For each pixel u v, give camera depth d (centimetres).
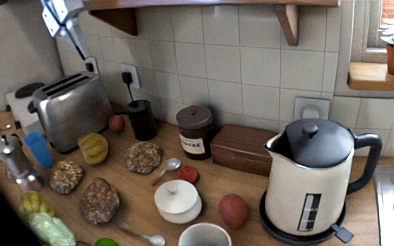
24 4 65.3
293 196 26.3
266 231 30.4
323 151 26.3
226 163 48.4
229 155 47.4
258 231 30.7
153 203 35.2
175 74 60.5
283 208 27.7
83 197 28.5
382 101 44.3
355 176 42.6
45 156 34.9
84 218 25.4
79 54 32.3
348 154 25.6
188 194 32.8
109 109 61.2
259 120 55.5
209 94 58.4
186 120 49.1
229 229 31.0
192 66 57.8
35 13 72.5
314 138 29.1
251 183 43.7
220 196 39.6
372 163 31.3
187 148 50.1
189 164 45.6
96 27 68.9
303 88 49.6
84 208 26.3
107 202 28.4
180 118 49.8
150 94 66.6
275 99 52.5
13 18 59.6
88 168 40.4
